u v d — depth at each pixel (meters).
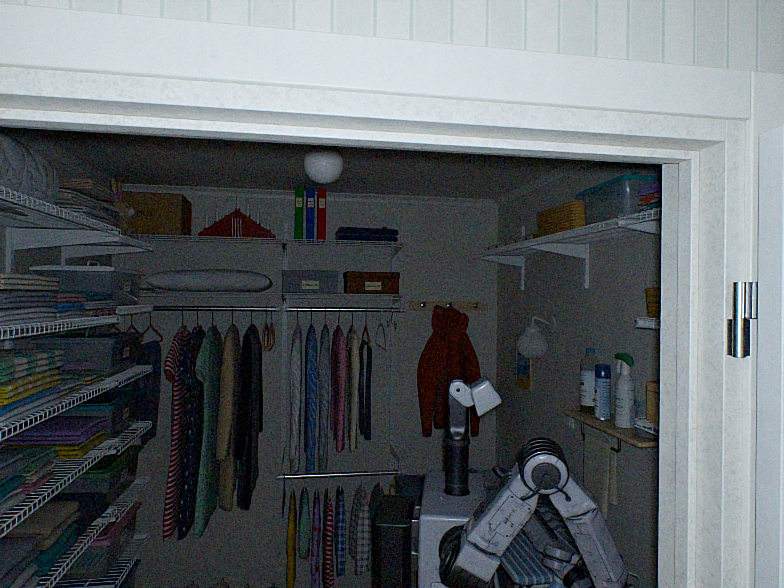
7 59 0.527
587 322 2.354
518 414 3.096
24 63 0.530
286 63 0.570
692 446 0.707
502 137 0.663
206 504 2.616
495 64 0.607
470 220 3.437
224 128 0.613
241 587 3.205
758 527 0.620
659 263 1.881
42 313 1.469
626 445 2.058
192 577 3.161
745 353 0.642
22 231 2.008
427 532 1.251
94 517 1.896
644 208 1.550
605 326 2.213
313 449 2.703
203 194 3.164
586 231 1.790
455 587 1.126
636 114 0.647
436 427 3.331
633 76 0.634
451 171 2.674
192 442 2.628
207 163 2.573
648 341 1.935
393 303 3.275
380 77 0.586
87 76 0.549
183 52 0.553
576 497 1.073
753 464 0.659
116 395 2.306
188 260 3.162
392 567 1.327
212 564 3.179
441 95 0.598
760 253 0.622
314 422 2.633
